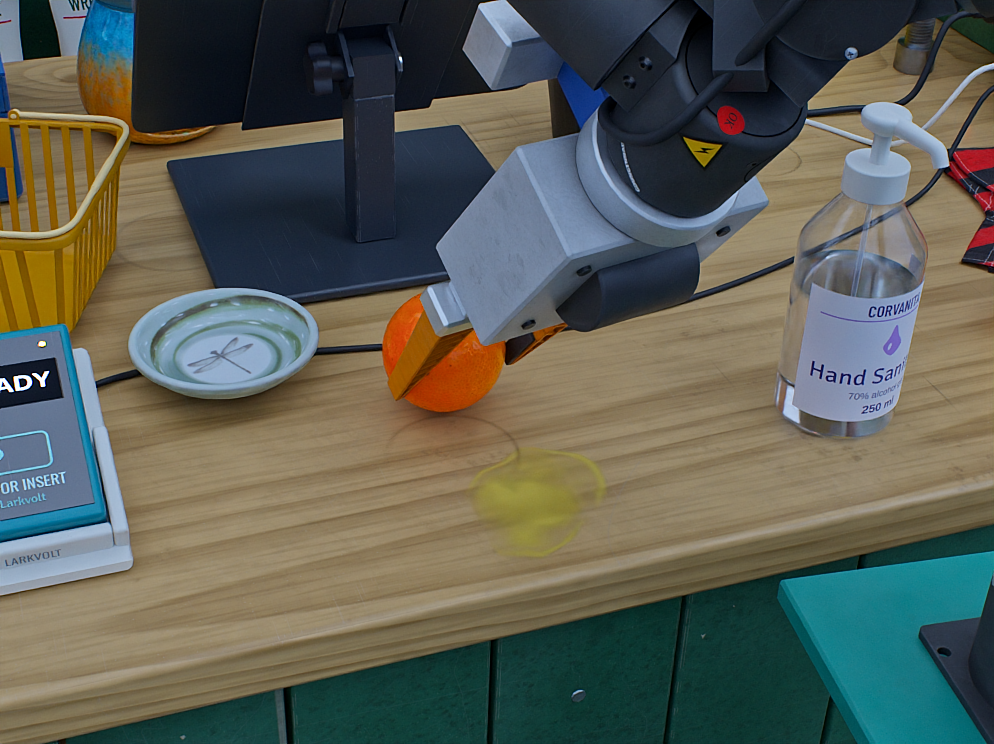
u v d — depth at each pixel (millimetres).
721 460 753
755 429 775
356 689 700
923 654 622
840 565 770
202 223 919
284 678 653
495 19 582
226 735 688
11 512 656
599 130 577
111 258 899
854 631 632
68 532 660
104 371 802
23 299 853
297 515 709
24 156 877
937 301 885
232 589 666
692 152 540
